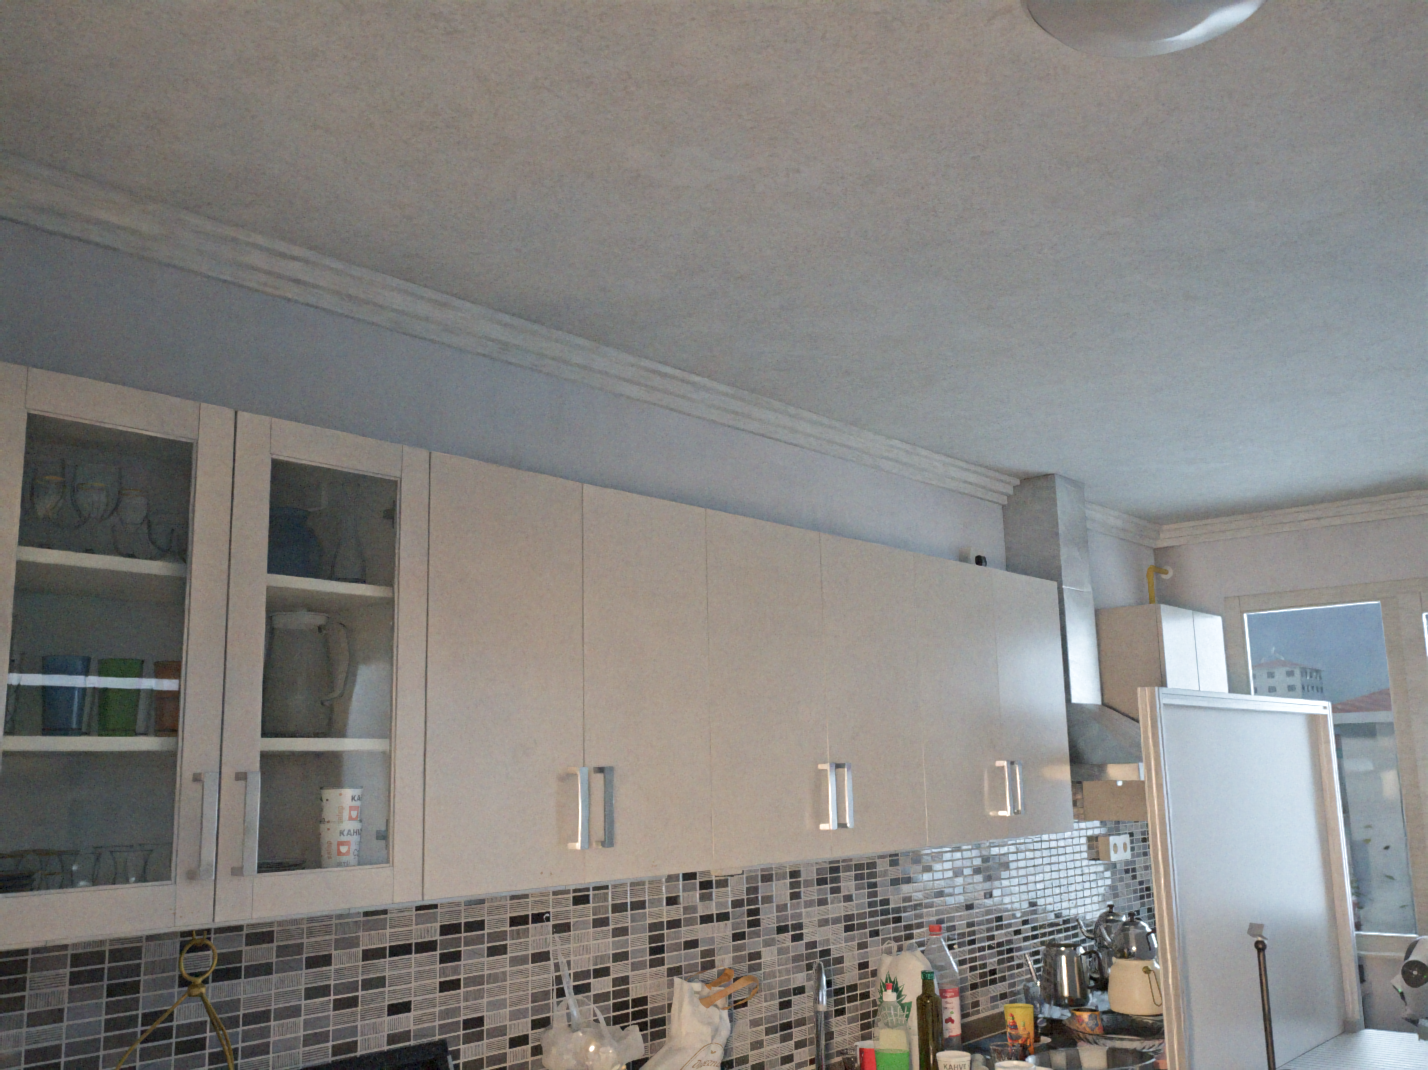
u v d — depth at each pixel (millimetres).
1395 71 1860
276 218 2258
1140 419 3701
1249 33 1755
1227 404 3567
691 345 2975
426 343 2657
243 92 1845
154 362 2208
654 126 1969
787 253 2461
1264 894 3751
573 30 1711
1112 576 5072
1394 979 3663
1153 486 4596
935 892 3819
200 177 2100
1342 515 4943
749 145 2035
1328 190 2243
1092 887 4588
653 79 1836
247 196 2171
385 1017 2376
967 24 1718
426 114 1918
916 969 3423
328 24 1685
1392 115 1987
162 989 2077
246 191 2153
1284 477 4499
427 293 2585
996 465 4223
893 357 3095
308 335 2446
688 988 2806
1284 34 1759
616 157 2064
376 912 2391
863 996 3484
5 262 2043
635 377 3057
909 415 3604
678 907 2994
